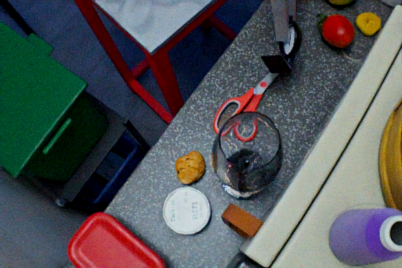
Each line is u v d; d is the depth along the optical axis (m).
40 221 0.787
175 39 0.790
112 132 1.105
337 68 0.676
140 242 0.549
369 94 0.385
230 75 0.686
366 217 0.269
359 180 0.357
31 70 0.866
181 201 0.595
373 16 0.681
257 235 0.352
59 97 0.839
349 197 0.353
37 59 0.874
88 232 0.561
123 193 0.635
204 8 0.779
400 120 0.315
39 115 0.829
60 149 0.921
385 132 0.351
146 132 1.625
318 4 0.720
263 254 0.346
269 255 0.345
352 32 0.631
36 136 0.814
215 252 0.596
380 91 0.385
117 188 1.517
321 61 0.682
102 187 1.522
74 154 1.009
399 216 0.240
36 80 0.857
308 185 0.362
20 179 1.010
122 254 0.548
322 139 0.375
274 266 0.341
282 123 0.652
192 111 0.670
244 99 0.658
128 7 0.788
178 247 0.602
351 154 0.366
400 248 0.234
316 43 0.694
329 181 0.361
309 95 0.664
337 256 0.323
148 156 0.651
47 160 0.892
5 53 0.889
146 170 0.644
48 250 0.653
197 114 0.668
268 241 0.349
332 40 0.645
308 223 0.349
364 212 0.285
